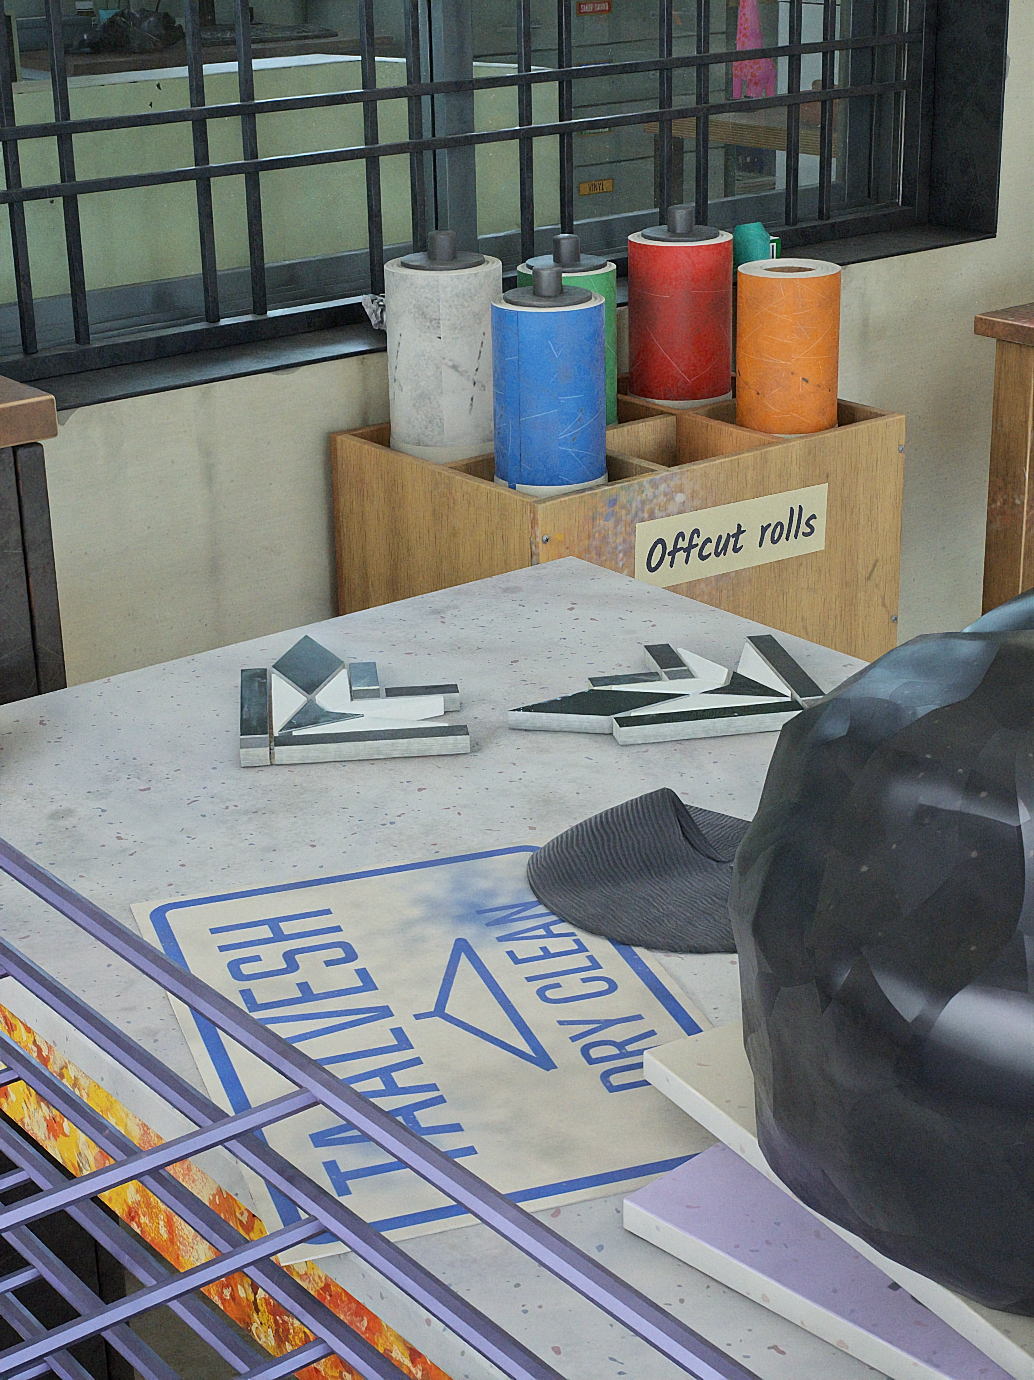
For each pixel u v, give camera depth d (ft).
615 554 6.067
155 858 3.515
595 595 4.649
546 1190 2.638
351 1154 2.718
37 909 3.359
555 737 3.940
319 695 4.053
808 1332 2.388
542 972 3.135
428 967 3.155
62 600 6.235
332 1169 2.689
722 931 3.224
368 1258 1.234
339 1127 2.775
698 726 3.909
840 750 2.302
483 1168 2.684
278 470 6.556
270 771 3.827
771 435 6.443
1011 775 2.182
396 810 3.665
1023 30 7.987
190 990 1.339
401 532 6.395
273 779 3.795
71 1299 1.611
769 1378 2.320
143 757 3.896
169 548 6.401
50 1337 1.176
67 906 1.451
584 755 3.862
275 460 6.541
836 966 2.152
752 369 6.536
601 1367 2.342
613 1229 2.569
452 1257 2.526
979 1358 2.278
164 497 6.346
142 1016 3.051
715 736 3.929
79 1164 3.168
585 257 6.661
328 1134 2.760
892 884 2.173
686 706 3.965
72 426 6.110
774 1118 2.344
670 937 3.209
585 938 3.226
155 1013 3.058
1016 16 7.946
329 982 3.120
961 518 8.497
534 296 5.974
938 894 2.151
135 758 3.893
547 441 5.997
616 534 6.050
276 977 3.137
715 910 3.287
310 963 3.173
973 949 2.105
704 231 6.838
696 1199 2.547
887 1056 2.124
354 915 3.309
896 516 6.723
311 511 6.667
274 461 6.540
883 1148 2.193
